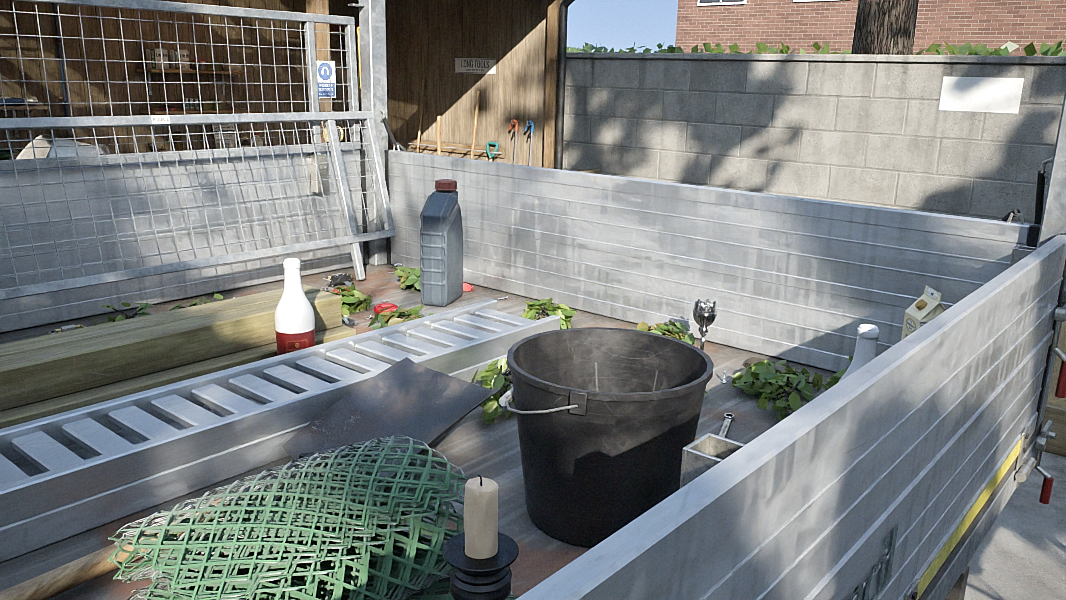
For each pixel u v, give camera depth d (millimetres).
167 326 1739
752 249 2102
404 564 1045
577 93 6954
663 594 543
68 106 6432
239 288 2640
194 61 6939
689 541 548
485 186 2644
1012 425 1488
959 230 1787
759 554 661
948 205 5296
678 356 1371
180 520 1019
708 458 633
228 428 1403
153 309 2389
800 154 5846
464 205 2719
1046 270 1440
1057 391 1630
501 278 2671
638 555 498
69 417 1406
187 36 7031
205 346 1761
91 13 6435
